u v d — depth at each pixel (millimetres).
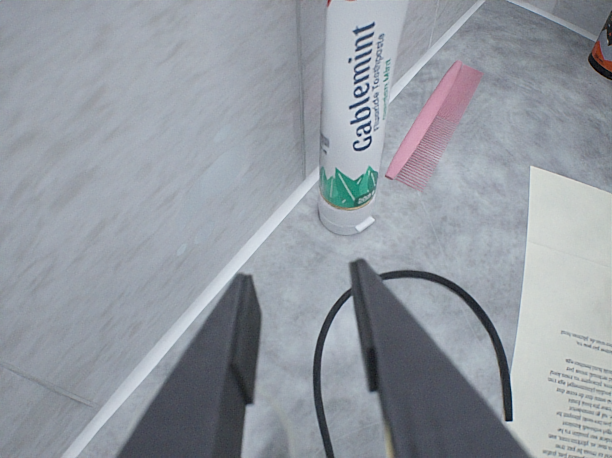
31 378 161
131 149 152
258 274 272
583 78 381
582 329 246
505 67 384
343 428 223
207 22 149
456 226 288
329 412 227
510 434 59
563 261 272
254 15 168
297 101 238
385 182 309
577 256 274
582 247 277
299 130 258
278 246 283
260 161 239
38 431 177
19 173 114
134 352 226
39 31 95
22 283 135
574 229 285
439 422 64
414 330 84
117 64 126
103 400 220
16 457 169
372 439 219
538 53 400
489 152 324
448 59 387
